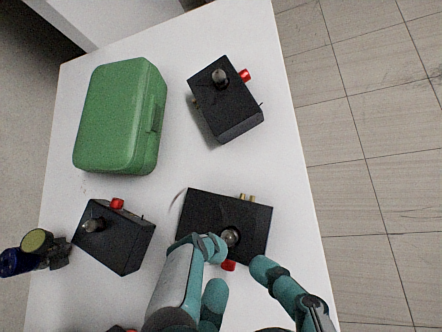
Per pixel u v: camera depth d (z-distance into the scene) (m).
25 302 0.510
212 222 0.266
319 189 0.935
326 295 0.244
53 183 0.441
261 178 0.301
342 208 0.889
